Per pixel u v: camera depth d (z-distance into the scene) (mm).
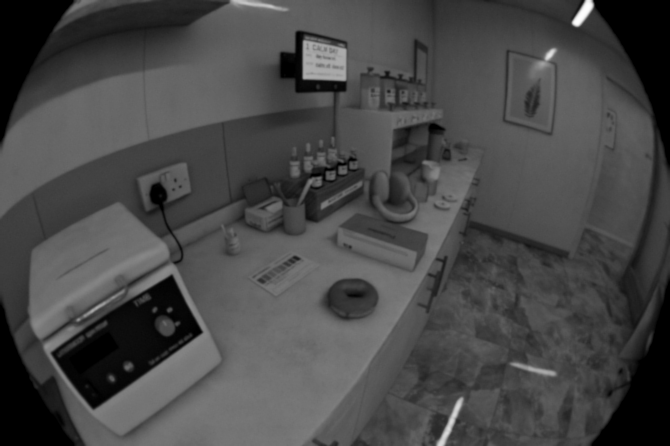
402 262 662
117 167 507
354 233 711
